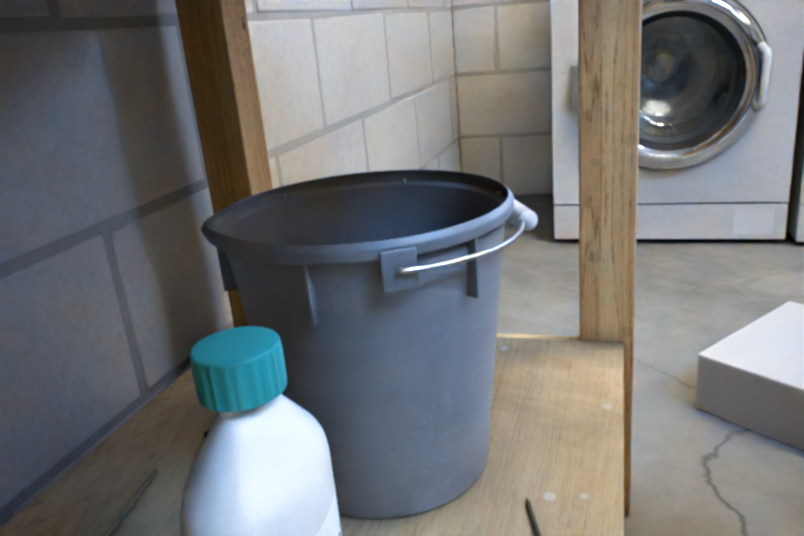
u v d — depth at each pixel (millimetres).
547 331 1489
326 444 334
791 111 1746
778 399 1040
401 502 575
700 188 1869
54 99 740
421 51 2094
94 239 800
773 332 1178
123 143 844
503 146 2563
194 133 985
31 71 711
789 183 1803
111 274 828
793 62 1709
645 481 996
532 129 2514
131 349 865
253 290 528
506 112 2519
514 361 827
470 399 570
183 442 723
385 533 567
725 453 1040
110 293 827
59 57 746
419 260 489
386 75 1785
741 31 1677
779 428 1051
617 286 829
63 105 752
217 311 1046
